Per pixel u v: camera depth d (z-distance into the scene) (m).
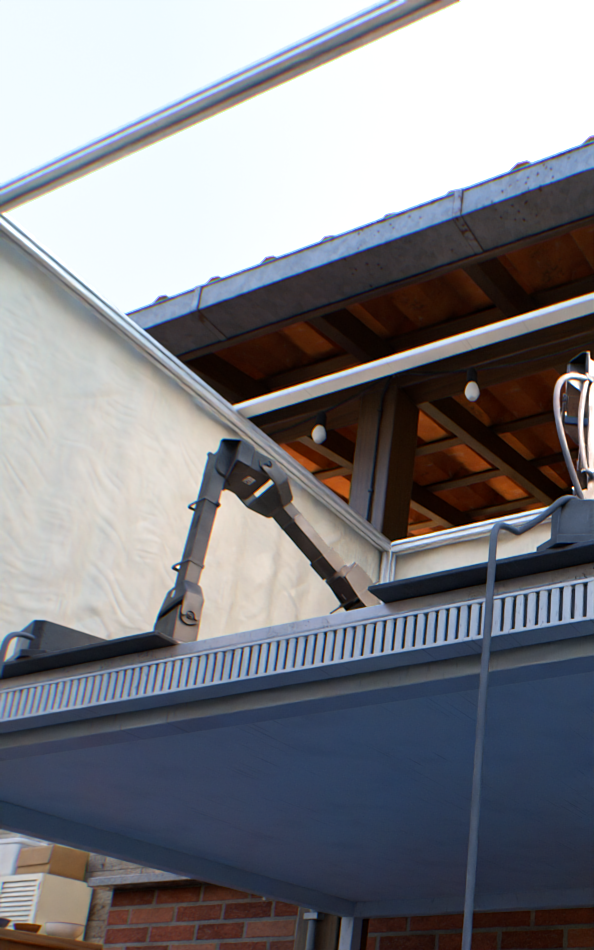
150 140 1.610
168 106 1.574
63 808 1.677
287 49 1.482
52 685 1.186
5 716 1.205
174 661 1.114
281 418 3.332
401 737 1.287
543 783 1.468
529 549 2.691
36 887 6.712
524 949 2.645
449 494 4.719
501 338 2.059
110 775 1.485
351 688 1.045
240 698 1.108
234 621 2.293
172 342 3.035
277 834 1.818
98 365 1.991
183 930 3.141
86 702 1.151
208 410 2.281
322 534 2.620
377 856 1.975
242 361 3.453
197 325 2.963
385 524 2.979
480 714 0.855
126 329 2.020
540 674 0.983
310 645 1.033
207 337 3.010
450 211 2.585
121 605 1.989
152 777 1.489
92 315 1.999
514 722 1.223
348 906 2.455
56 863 6.876
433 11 1.405
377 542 2.795
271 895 2.213
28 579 1.807
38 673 1.273
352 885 2.276
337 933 2.566
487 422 3.917
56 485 1.879
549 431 4.038
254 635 1.133
